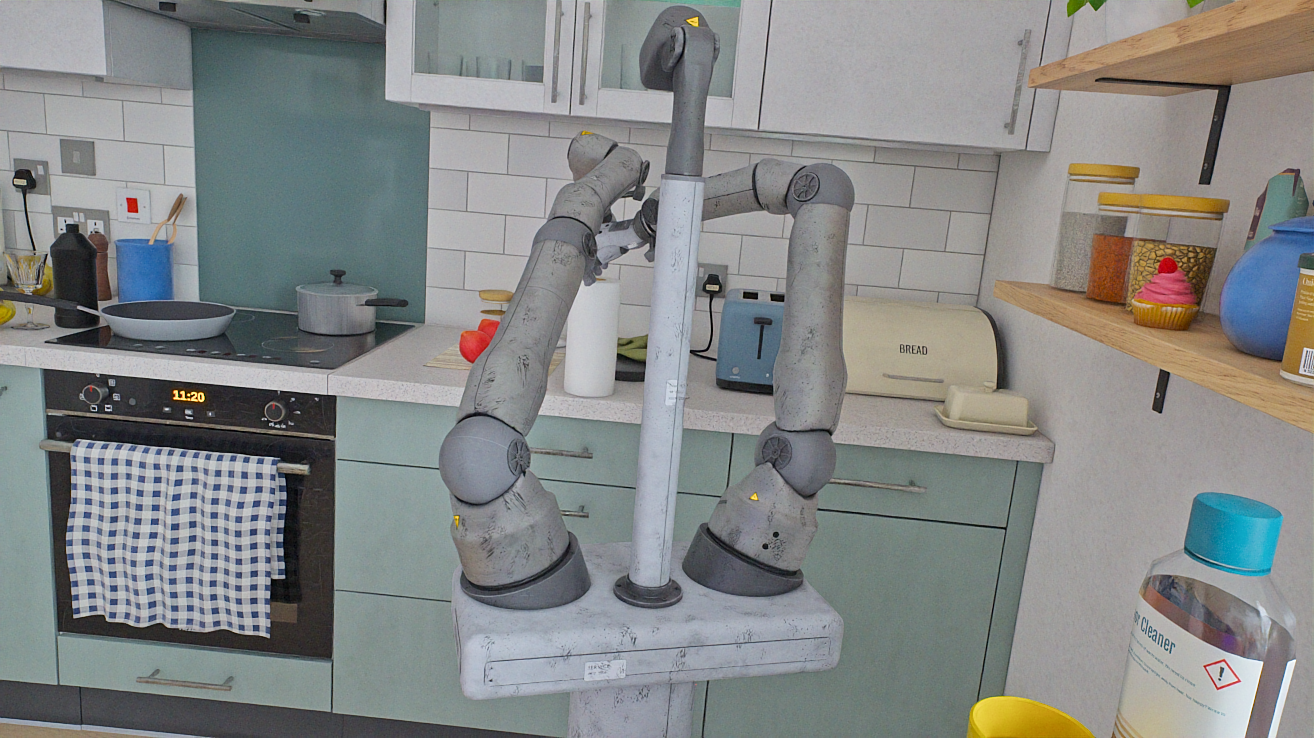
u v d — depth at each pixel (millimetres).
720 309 2308
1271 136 1146
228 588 1850
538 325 1211
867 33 1850
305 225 2339
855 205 2234
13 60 1978
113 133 2321
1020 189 2034
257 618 1862
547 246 1300
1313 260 739
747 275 2289
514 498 1097
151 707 2071
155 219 2359
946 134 1880
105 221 2361
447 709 1948
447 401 1768
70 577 1862
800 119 1893
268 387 1786
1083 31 1769
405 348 2063
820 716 1893
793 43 1864
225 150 2313
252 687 1970
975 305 2264
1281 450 1070
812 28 1855
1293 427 1053
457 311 2355
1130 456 1422
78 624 1967
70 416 1894
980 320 2033
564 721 1935
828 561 1823
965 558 1802
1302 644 1008
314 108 2277
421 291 2354
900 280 2264
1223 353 894
